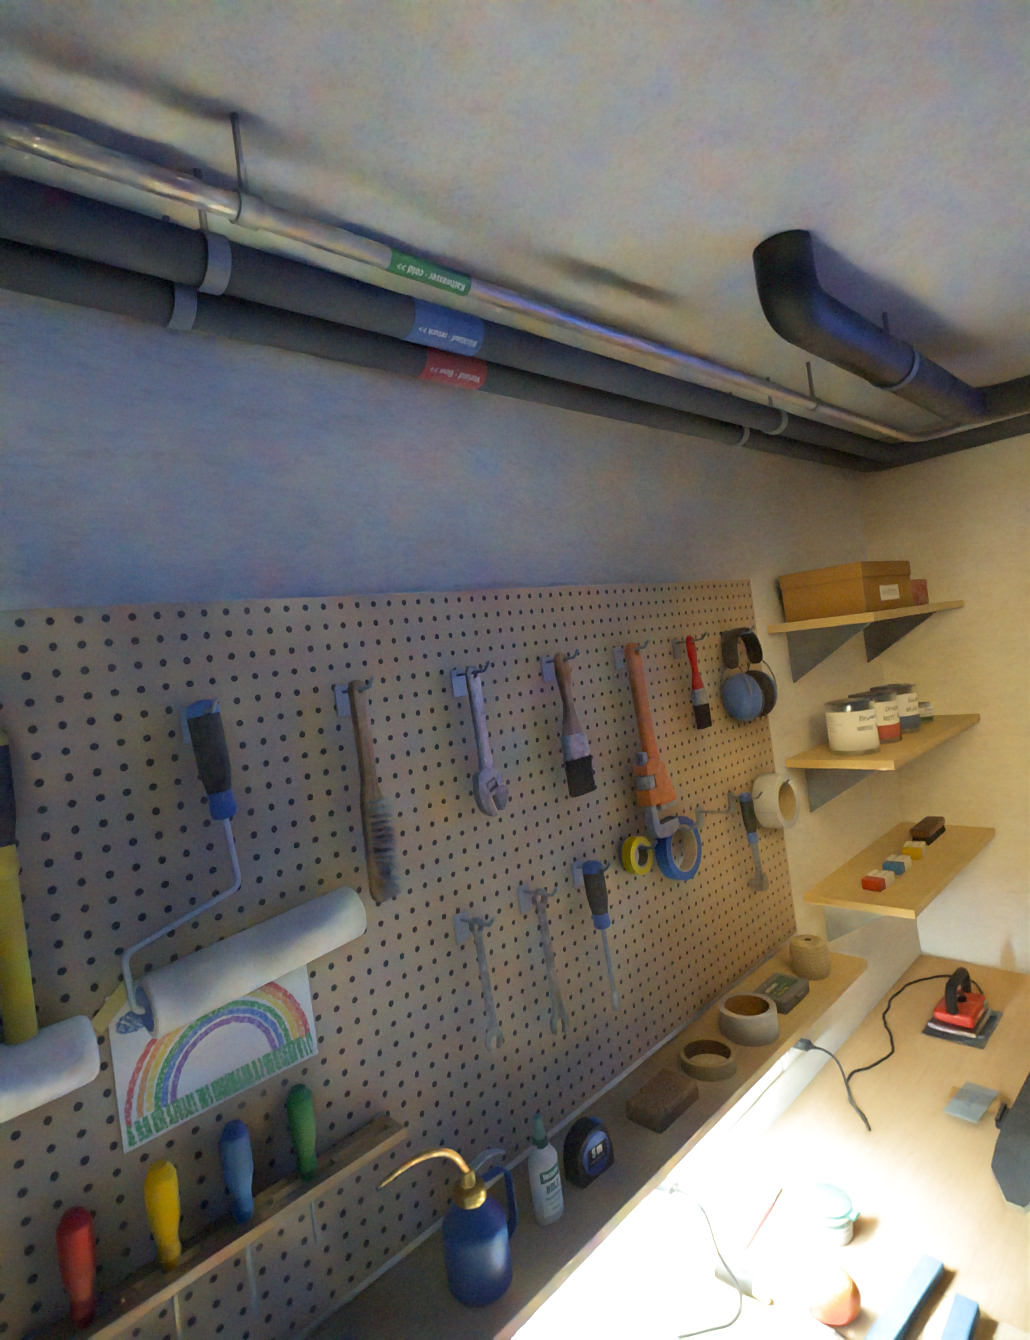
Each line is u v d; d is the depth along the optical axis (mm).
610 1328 1134
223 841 793
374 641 952
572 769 1123
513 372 1082
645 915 1283
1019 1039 1728
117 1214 691
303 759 867
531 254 935
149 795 747
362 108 657
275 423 918
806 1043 1548
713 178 827
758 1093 1484
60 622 707
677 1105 1115
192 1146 742
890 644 2100
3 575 703
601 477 1369
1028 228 1037
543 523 1245
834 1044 1787
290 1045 819
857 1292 1084
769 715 1725
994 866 2077
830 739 1725
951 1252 1189
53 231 602
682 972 1341
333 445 973
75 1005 684
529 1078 1061
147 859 739
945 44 672
